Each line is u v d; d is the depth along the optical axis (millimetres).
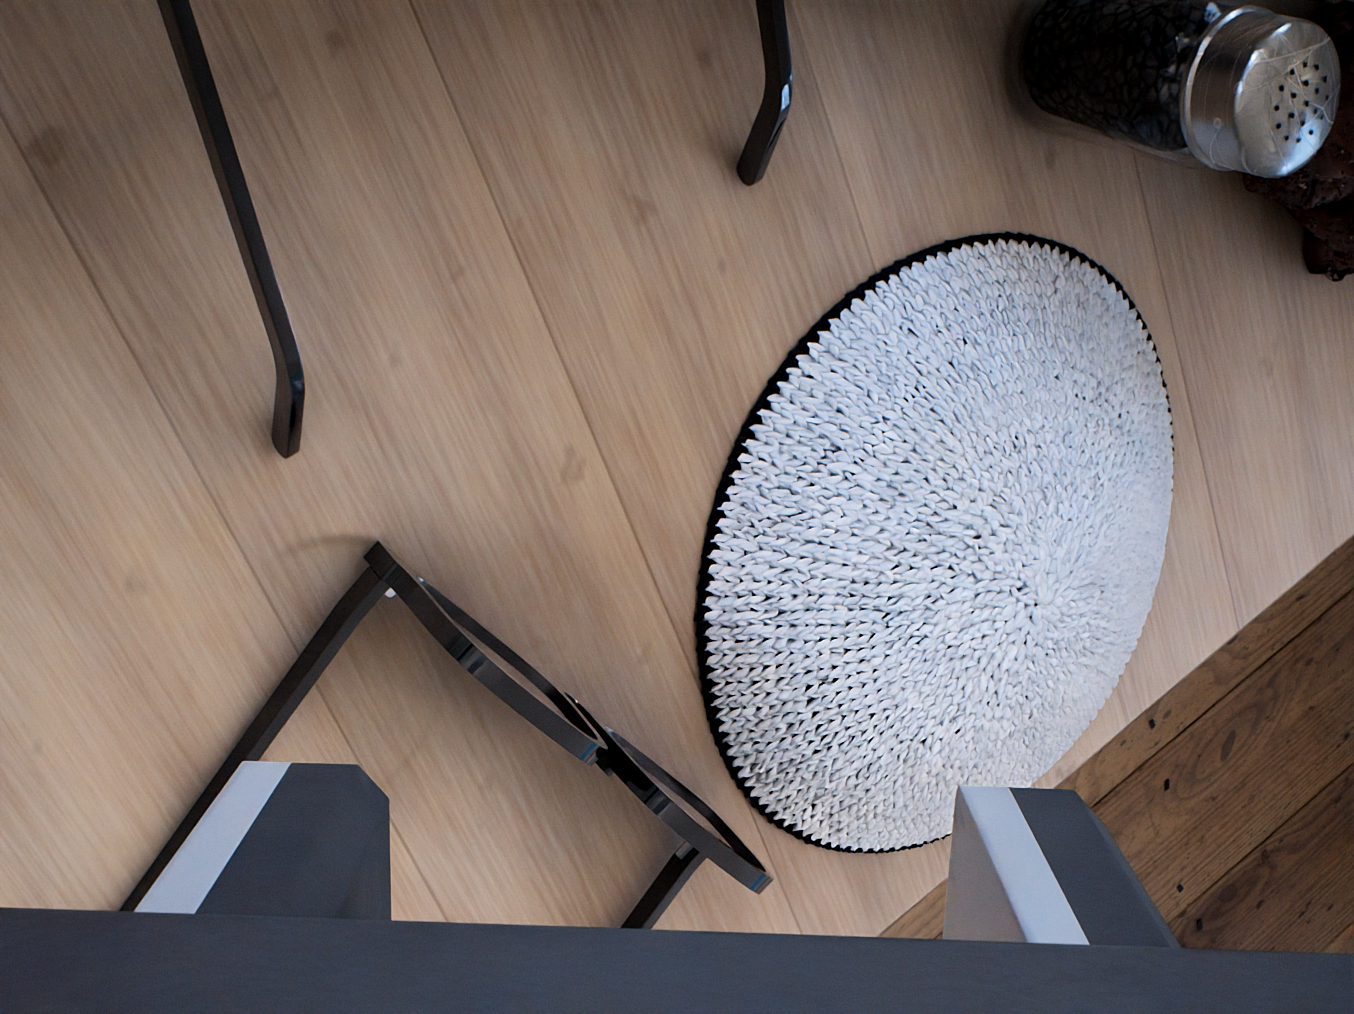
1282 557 717
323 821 132
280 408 485
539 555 556
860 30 544
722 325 558
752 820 634
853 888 668
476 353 523
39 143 446
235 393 493
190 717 521
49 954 80
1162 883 2007
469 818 578
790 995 79
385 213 495
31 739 500
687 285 548
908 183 572
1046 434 595
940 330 580
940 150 573
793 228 558
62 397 471
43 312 461
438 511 535
